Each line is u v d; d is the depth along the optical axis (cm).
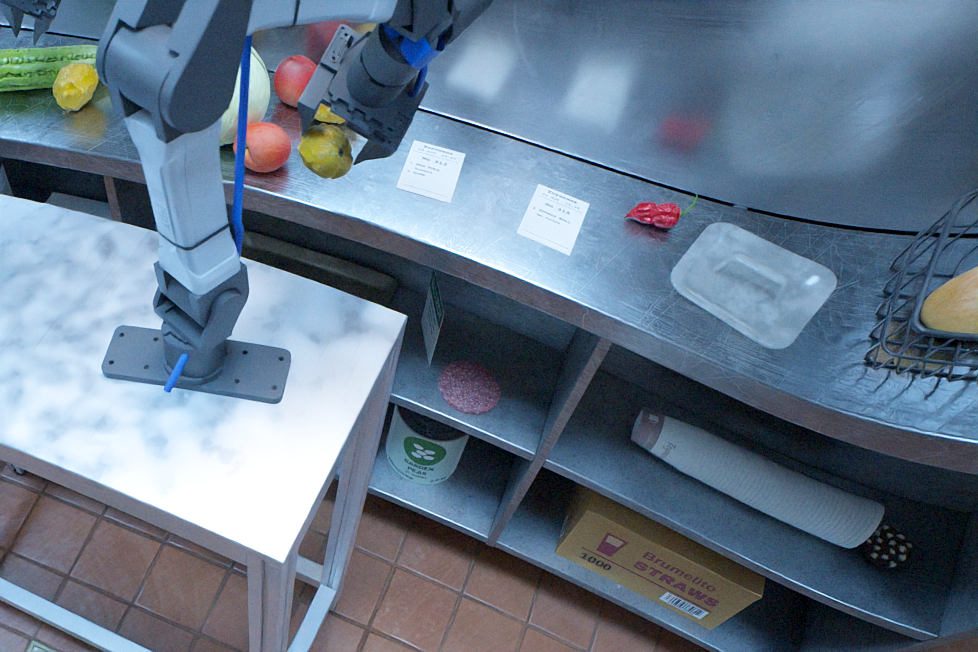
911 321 74.5
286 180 96.5
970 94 76.1
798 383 80.9
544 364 129.7
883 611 110.3
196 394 84.6
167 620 176.6
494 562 173.1
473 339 132.3
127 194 115.9
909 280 78.3
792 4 74.0
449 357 131.6
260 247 142.1
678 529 119.6
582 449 124.1
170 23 50.1
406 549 175.9
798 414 82.4
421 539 176.3
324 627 172.5
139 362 85.4
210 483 81.2
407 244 93.3
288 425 82.4
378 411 99.4
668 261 87.9
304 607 174.2
